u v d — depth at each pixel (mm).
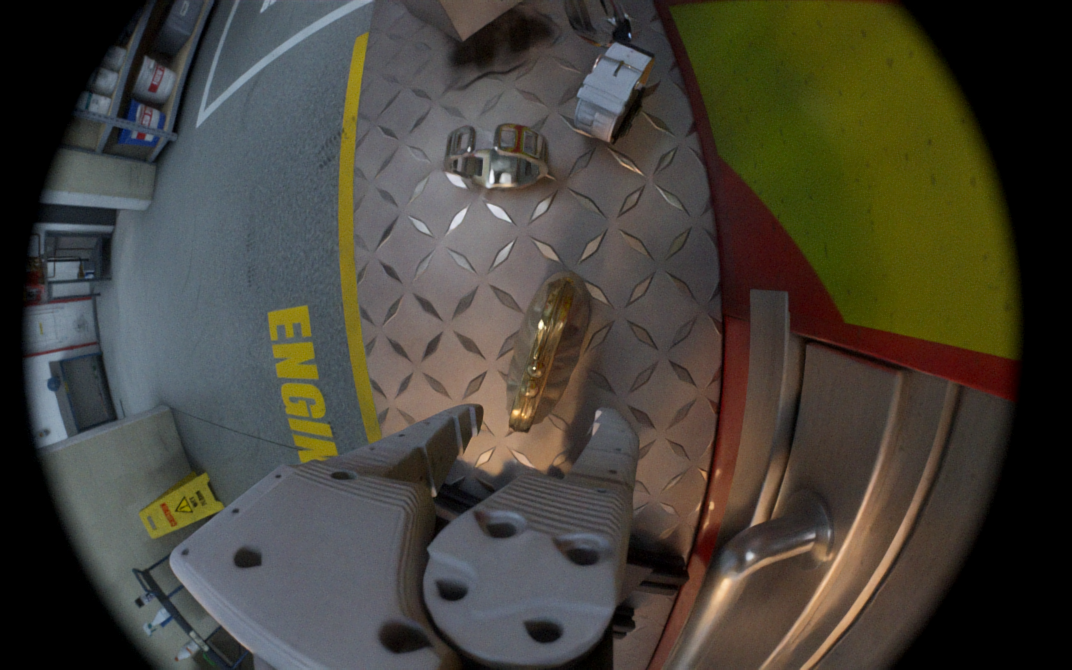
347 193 825
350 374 906
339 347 900
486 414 234
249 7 796
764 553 85
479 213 214
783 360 121
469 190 213
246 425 1086
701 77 146
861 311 67
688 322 201
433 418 92
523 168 196
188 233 1035
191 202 1009
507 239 214
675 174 187
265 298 944
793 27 55
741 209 149
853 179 59
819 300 91
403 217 224
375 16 199
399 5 194
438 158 213
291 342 941
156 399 1419
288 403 988
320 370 930
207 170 957
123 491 791
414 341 236
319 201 847
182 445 1380
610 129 153
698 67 145
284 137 845
